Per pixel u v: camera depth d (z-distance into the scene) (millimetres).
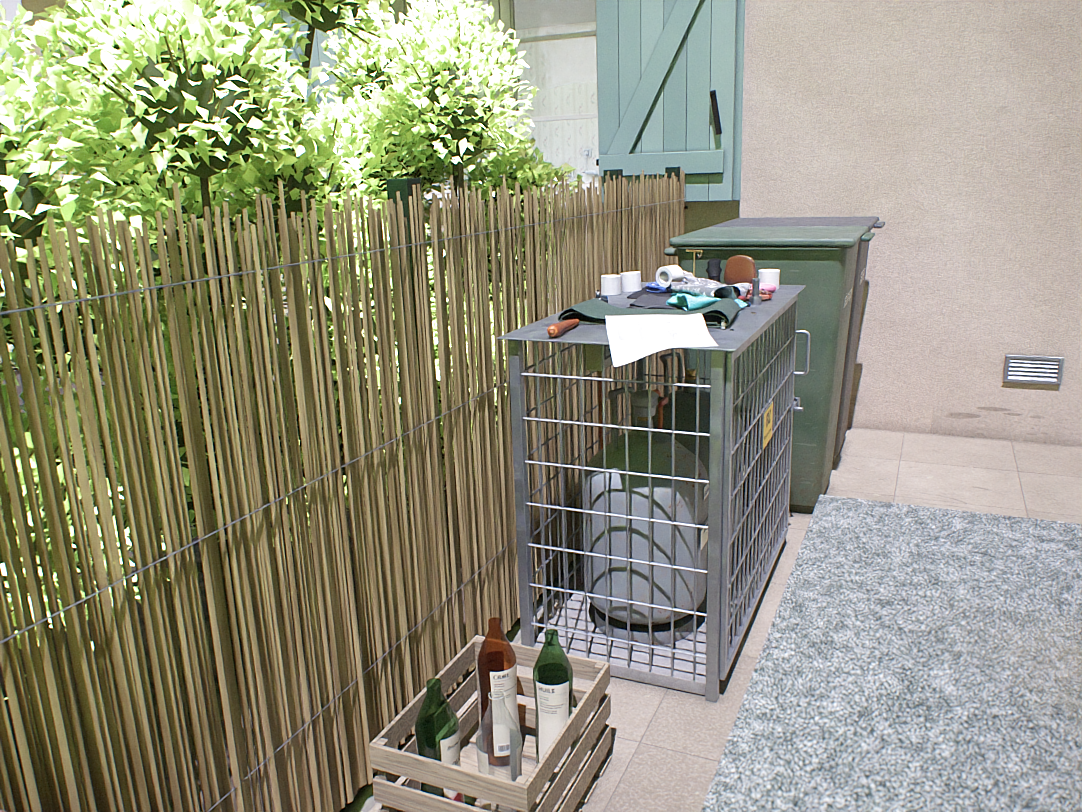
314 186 2055
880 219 3563
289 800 1443
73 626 1050
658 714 1868
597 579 2070
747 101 3659
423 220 1704
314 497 1441
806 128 3592
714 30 3548
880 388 3725
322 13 1859
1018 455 3385
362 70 2679
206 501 1229
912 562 1123
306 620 1441
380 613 1647
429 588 1812
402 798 1459
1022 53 3229
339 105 2507
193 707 1231
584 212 2437
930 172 3448
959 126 3369
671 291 2435
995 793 713
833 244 2580
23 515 979
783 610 1015
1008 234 3391
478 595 2013
